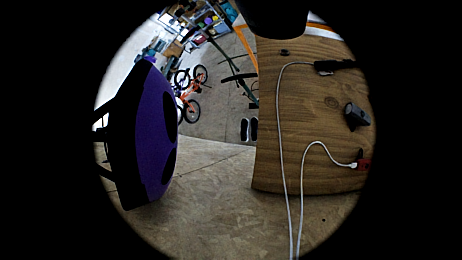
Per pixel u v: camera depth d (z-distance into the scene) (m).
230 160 0.481
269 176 0.188
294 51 0.151
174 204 0.112
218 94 1.351
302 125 0.159
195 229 0.071
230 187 0.223
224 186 0.226
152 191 0.061
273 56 0.184
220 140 1.297
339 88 0.099
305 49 0.132
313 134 0.146
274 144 0.188
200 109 1.525
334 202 0.072
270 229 0.077
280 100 0.183
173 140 0.112
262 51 0.199
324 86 0.124
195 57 1.879
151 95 0.062
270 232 0.071
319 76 0.127
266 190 0.188
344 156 0.095
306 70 0.144
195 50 1.984
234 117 1.206
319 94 0.134
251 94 0.714
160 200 0.105
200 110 1.524
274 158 0.186
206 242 0.052
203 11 0.601
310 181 0.138
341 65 0.072
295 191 0.153
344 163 0.092
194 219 0.092
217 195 0.180
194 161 0.396
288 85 0.172
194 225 0.079
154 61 1.793
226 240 0.061
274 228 0.077
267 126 0.197
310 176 0.140
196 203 0.137
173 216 0.082
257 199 0.170
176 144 0.120
